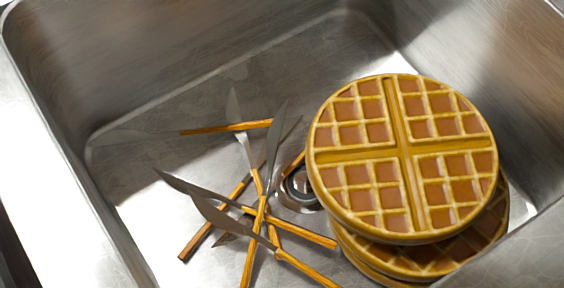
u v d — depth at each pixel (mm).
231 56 748
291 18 758
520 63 593
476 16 616
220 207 661
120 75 669
